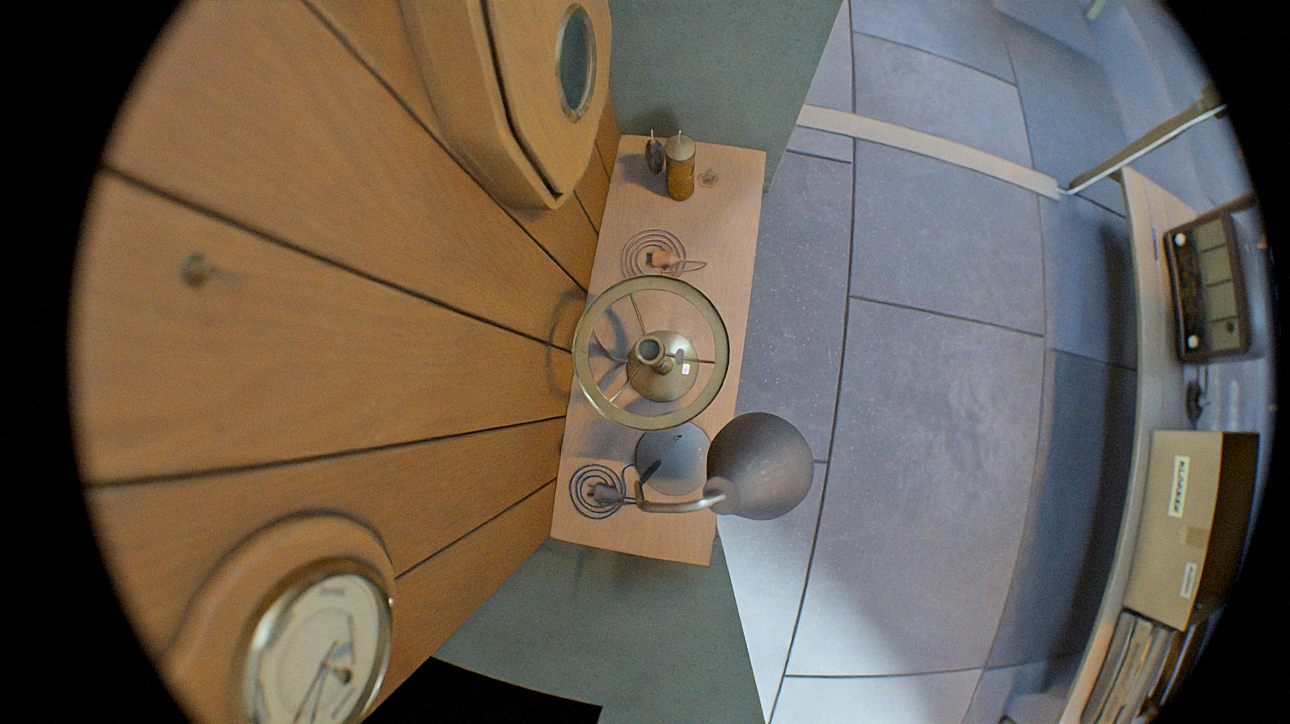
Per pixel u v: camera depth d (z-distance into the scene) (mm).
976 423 926
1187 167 976
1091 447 901
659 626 505
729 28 509
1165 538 588
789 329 966
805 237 986
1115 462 890
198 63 84
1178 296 717
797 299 972
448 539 379
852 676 875
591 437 773
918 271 969
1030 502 897
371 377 254
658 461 717
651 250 805
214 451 132
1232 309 525
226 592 117
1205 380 714
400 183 248
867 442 933
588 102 420
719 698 366
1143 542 658
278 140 144
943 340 950
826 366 954
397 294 270
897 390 942
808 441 939
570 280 683
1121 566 682
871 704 858
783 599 902
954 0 1064
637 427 503
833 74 1034
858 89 1027
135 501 84
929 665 863
